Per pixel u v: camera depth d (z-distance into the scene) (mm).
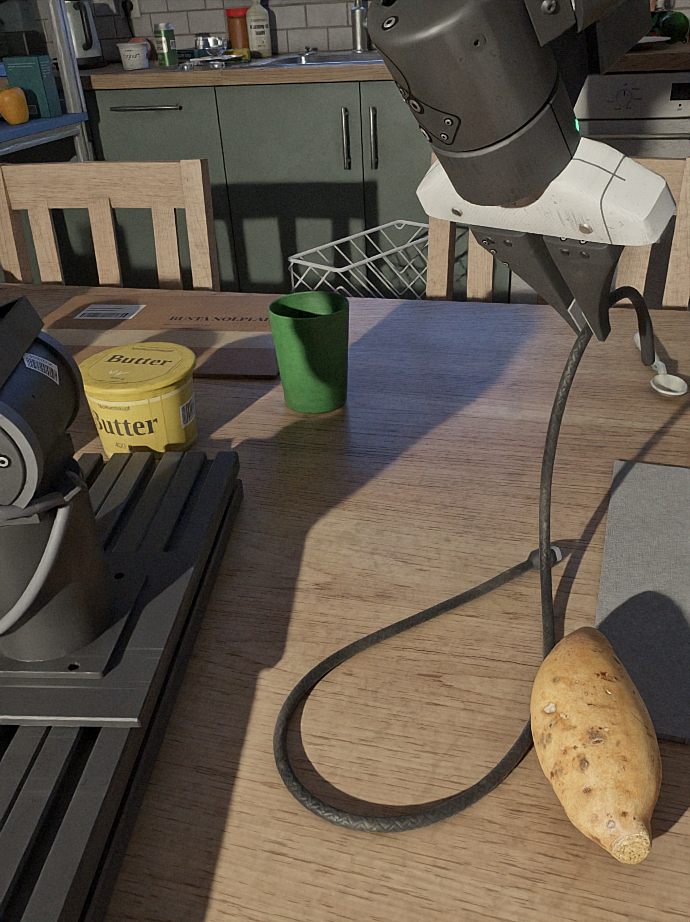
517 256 387
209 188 1296
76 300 1024
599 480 596
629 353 795
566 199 321
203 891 337
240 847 353
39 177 1331
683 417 674
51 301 1041
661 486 577
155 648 400
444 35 261
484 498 584
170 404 633
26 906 301
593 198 313
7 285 1114
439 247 1244
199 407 742
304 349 675
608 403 704
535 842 348
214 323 922
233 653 459
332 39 2748
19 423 319
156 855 352
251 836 358
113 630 407
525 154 304
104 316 965
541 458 629
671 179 1079
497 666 439
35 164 1325
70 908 296
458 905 325
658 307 2324
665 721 395
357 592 500
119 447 645
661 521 540
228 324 917
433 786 375
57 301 1040
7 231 1372
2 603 372
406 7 273
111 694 374
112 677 384
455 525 556
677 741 388
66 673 383
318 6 2707
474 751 391
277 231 2528
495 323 886
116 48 2968
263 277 2624
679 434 650
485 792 365
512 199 321
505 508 571
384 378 776
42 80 2224
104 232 1351
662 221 319
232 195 2508
